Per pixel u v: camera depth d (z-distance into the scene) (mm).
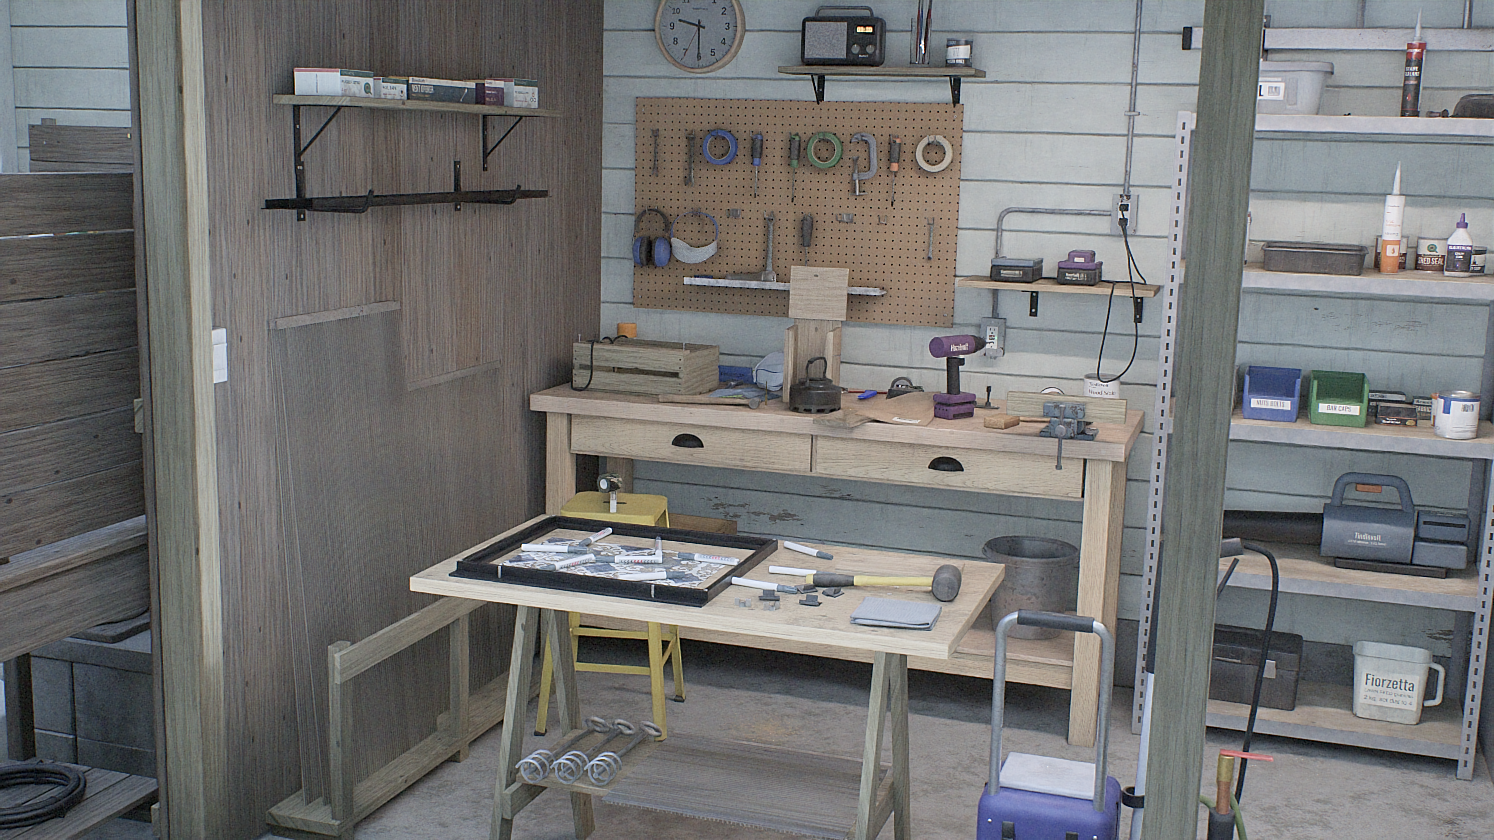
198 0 3178
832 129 5047
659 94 5240
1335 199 4630
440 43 4271
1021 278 4728
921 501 5178
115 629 3850
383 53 4009
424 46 4194
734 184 5180
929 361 5094
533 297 4931
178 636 3353
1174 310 4414
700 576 3325
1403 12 4493
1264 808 4148
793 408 4693
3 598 3050
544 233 4967
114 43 5886
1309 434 4355
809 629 2999
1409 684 4477
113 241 3311
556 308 5095
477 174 4526
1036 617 2944
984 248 4979
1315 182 4640
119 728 3842
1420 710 4499
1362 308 4654
